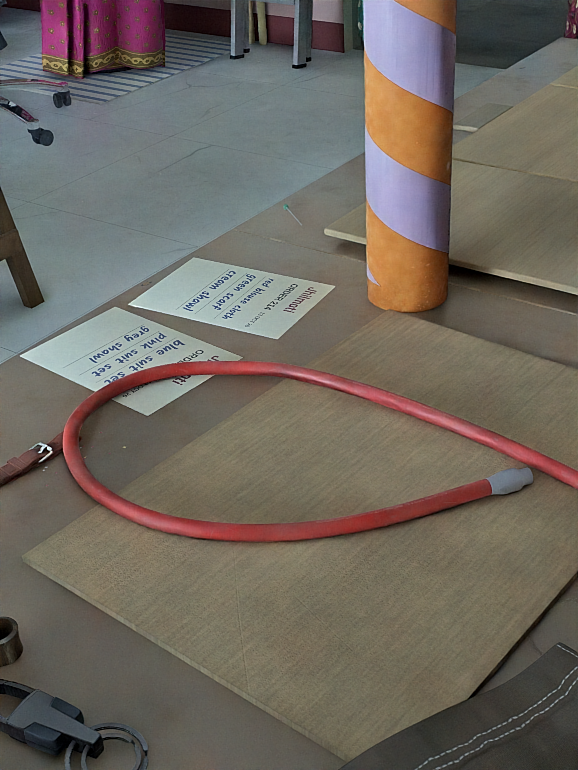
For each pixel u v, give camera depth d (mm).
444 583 542
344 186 1010
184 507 604
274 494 610
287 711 477
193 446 654
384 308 798
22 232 2855
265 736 472
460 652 502
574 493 598
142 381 719
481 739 460
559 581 539
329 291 828
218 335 779
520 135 1060
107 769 461
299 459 637
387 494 605
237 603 537
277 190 3020
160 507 605
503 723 468
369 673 494
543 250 838
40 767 464
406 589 540
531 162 998
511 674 495
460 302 804
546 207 908
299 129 3450
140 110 3696
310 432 661
